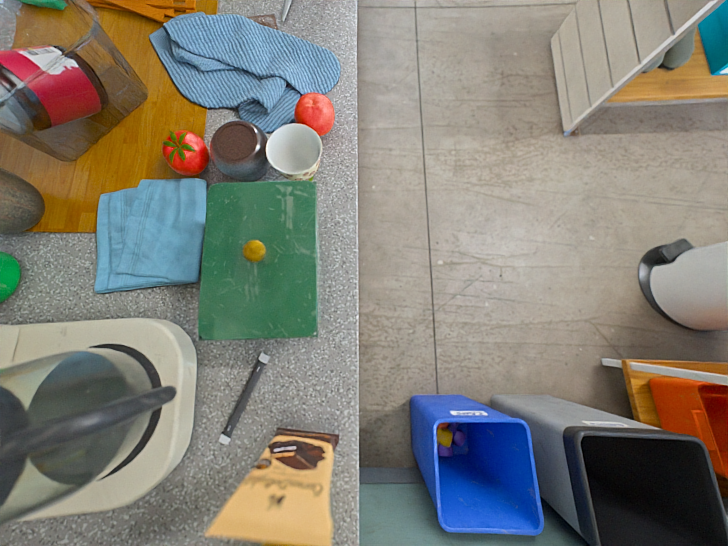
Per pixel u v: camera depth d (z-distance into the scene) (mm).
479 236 1356
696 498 755
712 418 1087
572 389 1217
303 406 353
